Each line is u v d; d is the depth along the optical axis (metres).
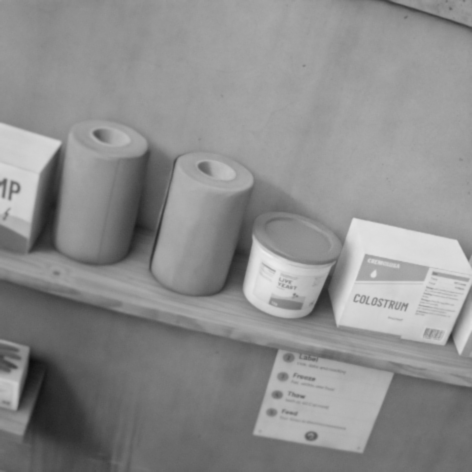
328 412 1.691
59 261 1.272
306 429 1.700
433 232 1.565
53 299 1.492
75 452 1.643
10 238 1.233
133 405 1.615
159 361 1.582
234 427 1.674
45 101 1.344
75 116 1.364
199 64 1.368
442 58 1.434
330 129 1.451
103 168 1.235
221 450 1.694
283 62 1.391
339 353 1.350
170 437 1.661
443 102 1.466
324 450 1.735
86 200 1.251
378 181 1.505
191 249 1.293
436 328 1.453
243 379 1.629
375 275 1.379
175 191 1.281
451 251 1.478
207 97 1.392
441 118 1.477
